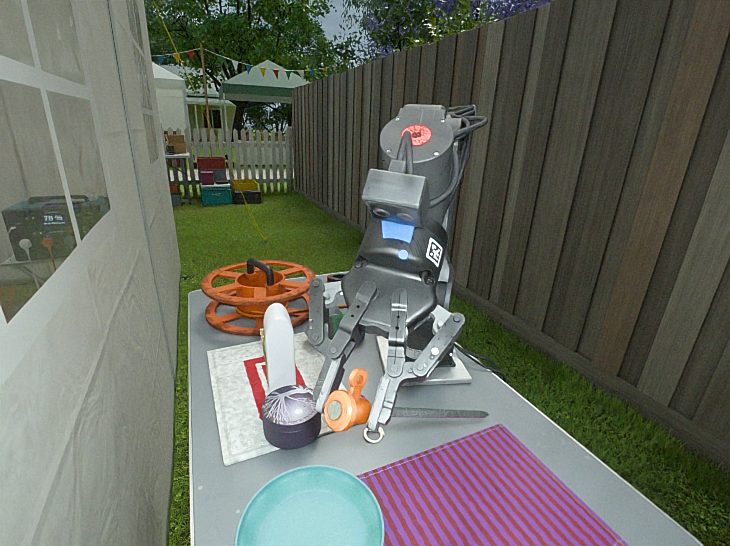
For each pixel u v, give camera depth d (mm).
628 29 1408
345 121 4068
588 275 1678
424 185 245
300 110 5619
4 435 303
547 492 436
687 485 1262
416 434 517
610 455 1367
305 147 5621
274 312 525
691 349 1335
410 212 254
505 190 2076
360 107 3674
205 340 723
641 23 1353
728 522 1135
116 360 685
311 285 316
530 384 1758
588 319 1717
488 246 2254
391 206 252
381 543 351
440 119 293
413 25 6694
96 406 533
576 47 1609
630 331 1532
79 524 421
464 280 2504
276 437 474
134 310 891
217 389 584
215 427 515
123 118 1066
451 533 388
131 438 715
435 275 304
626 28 1414
